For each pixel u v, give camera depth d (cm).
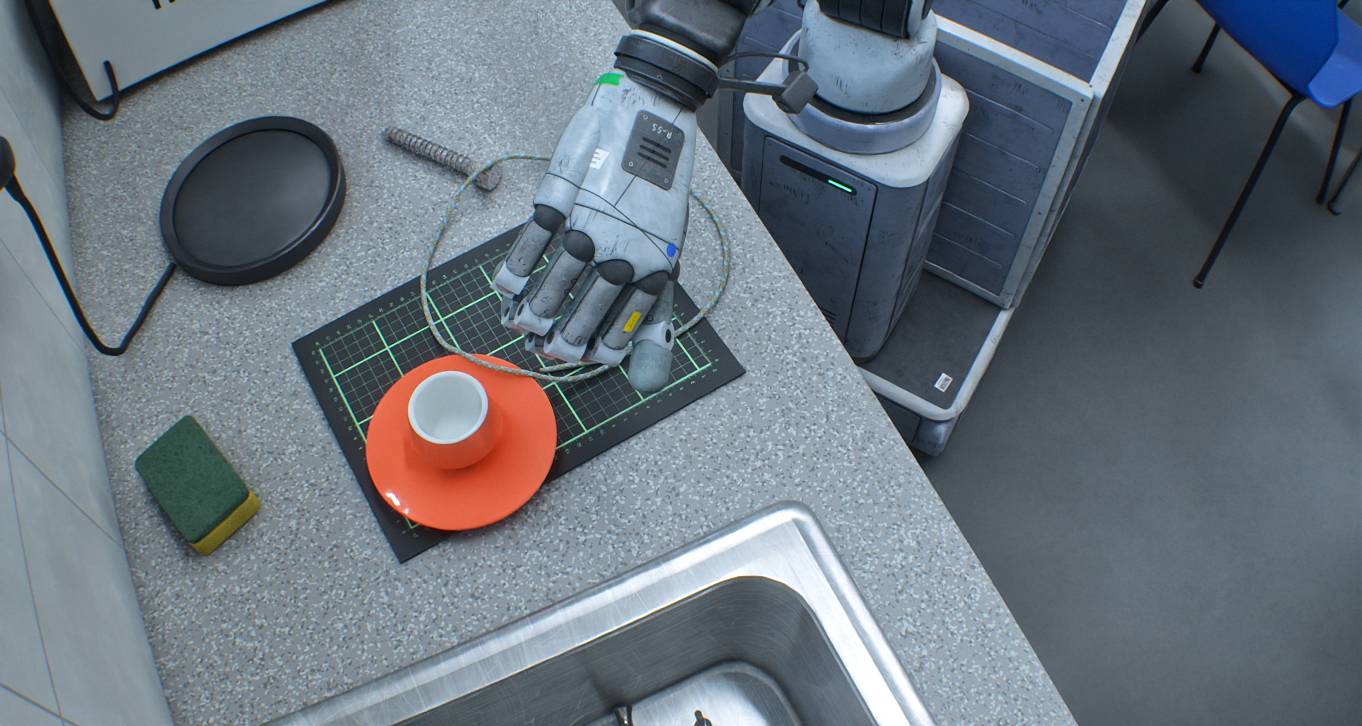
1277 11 153.1
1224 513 176.7
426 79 103.6
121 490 81.3
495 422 78.9
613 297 64.3
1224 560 172.2
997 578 171.8
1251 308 198.5
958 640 76.1
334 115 101.4
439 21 107.9
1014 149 148.4
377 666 74.9
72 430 76.6
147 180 97.9
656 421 84.7
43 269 82.3
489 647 75.5
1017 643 75.9
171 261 92.8
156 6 97.0
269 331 89.0
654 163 64.2
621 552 79.6
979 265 171.8
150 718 67.4
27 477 62.9
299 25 108.3
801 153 136.9
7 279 71.6
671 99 65.4
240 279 90.6
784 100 71.3
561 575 78.7
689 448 83.9
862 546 79.9
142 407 85.2
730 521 80.9
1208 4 169.7
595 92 64.7
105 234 94.6
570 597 77.5
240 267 89.8
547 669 76.0
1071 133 139.7
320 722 72.3
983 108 145.8
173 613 76.2
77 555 67.1
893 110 129.9
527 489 79.8
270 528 80.1
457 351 85.1
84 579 66.6
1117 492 179.1
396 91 102.9
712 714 90.1
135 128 101.5
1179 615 167.5
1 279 70.2
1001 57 136.6
